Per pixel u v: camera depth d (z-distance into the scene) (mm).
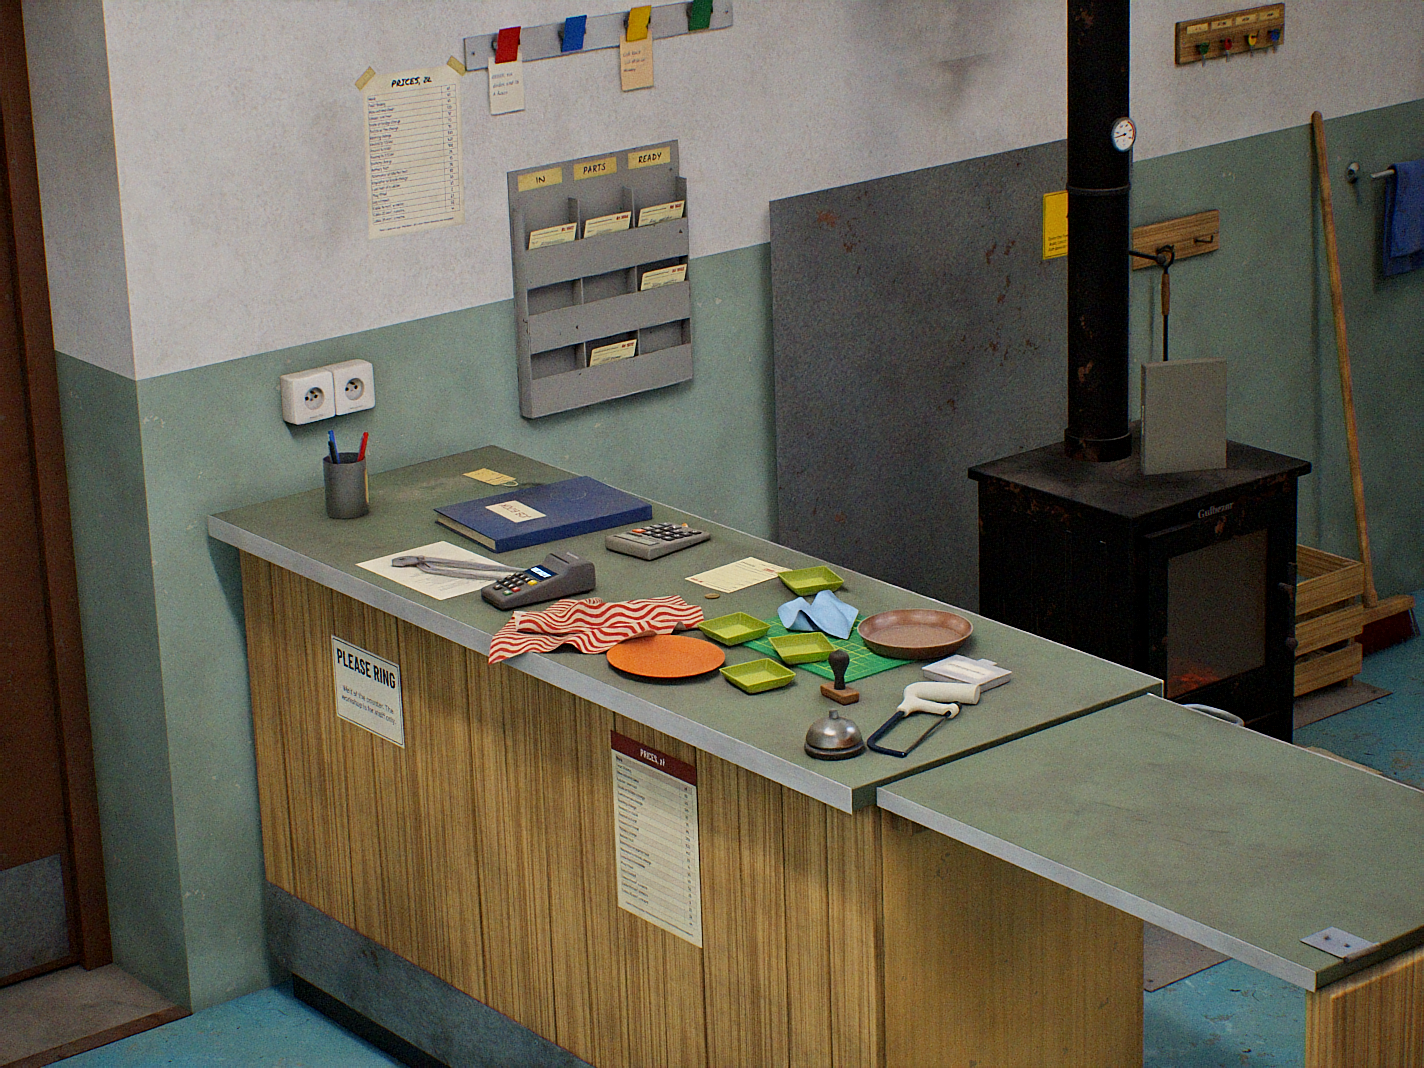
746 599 5498
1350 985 4171
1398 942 4239
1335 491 7996
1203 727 4926
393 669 5729
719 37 6551
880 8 6789
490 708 5521
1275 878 4415
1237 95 7489
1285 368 7789
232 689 6183
